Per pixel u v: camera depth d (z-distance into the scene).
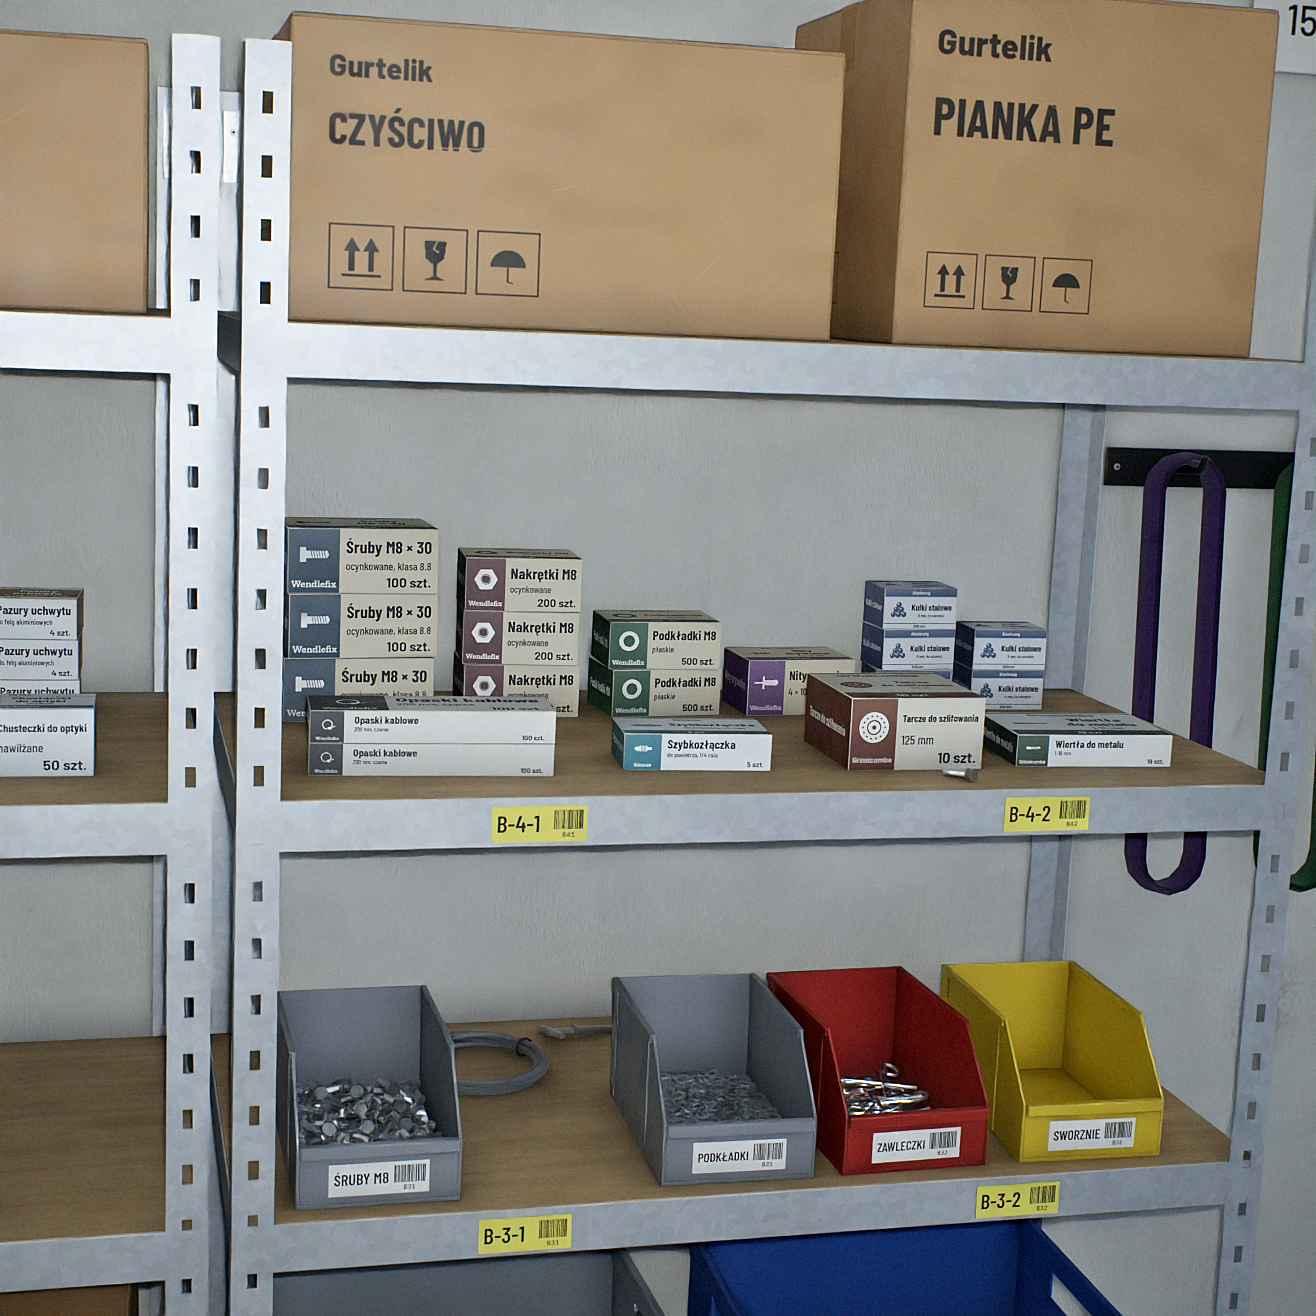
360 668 2.118
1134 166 1.954
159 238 2.161
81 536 2.198
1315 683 2.592
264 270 1.709
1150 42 1.937
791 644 2.414
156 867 2.270
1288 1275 2.730
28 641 2.052
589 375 1.792
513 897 2.382
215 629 2.243
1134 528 2.496
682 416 2.336
